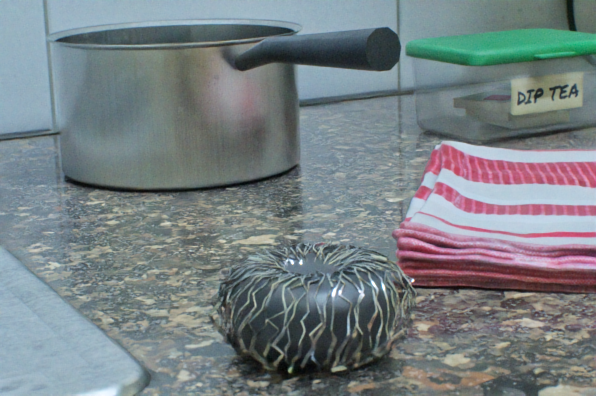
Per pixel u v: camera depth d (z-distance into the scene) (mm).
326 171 771
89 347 466
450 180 661
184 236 632
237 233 634
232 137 729
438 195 617
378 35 607
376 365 449
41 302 521
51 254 607
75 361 456
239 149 733
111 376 436
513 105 836
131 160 726
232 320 442
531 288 525
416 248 532
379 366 448
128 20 946
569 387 423
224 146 728
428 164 696
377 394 423
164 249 609
